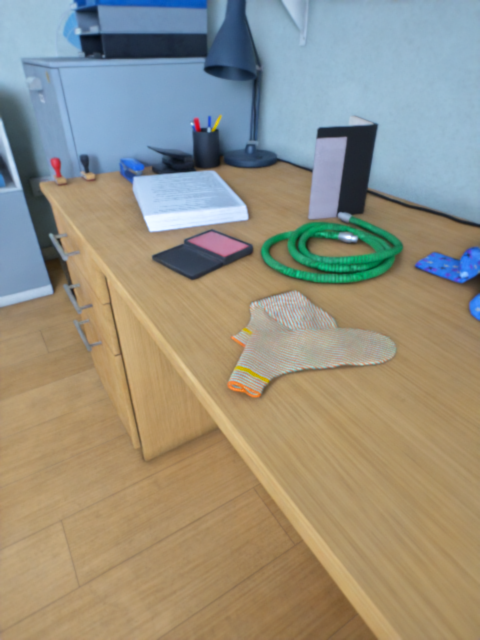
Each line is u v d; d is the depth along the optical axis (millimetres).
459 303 590
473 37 773
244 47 992
